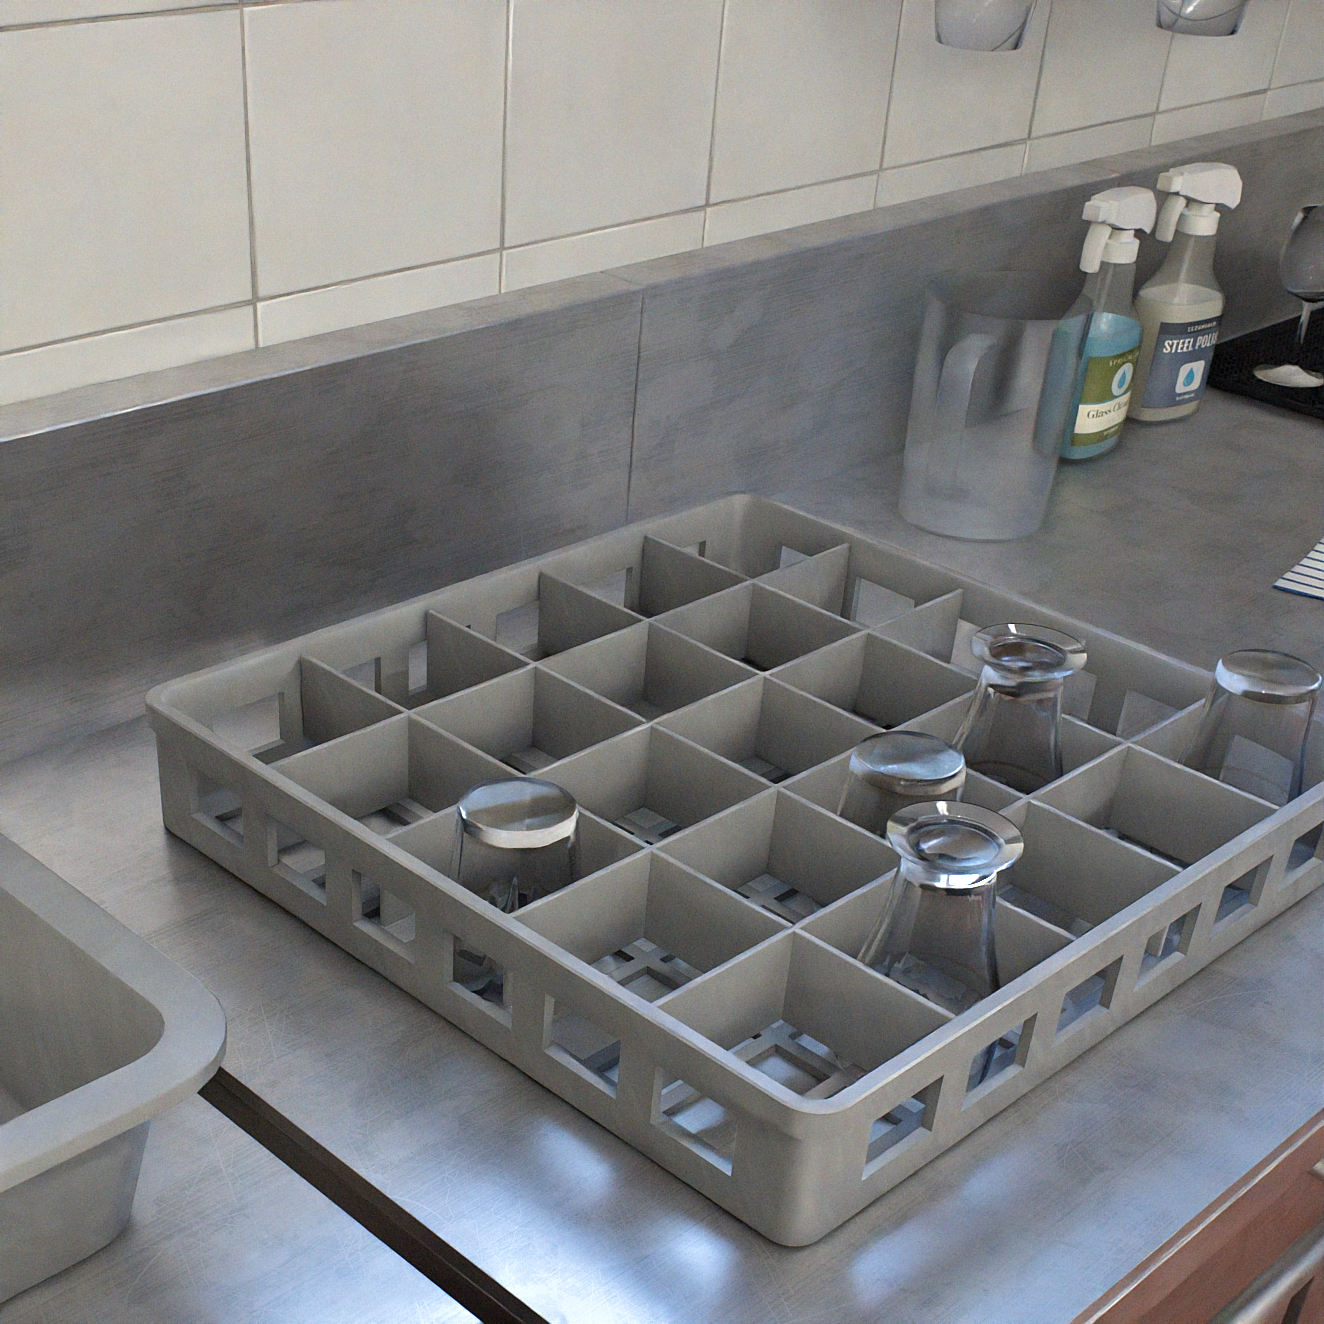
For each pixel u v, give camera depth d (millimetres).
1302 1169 1025
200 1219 895
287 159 1230
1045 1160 960
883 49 1578
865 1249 901
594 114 1393
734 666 1211
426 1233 901
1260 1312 1128
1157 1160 964
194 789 1133
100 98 1122
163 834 1168
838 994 962
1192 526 1654
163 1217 895
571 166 1400
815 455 1680
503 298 1392
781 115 1529
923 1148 937
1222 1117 994
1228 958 1115
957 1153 961
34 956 904
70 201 1139
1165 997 1080
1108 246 1677
